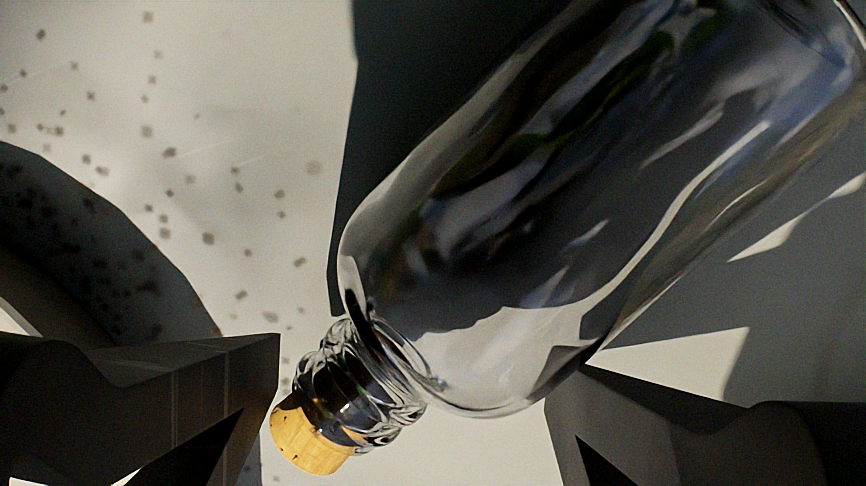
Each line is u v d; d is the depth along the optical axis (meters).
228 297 0.138
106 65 0.122
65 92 0.125
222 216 0.131
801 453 0.056
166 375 0.080
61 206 0.133
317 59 0.120
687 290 0.130
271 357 0.120
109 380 0.073
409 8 0.115
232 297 0.138
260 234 0.132
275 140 0.125
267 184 0.128
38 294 0.129
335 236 0.131
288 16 0.117
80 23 0.120
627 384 0.102
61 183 0.131
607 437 0.097
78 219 0.134
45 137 0.128
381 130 0.123
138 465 0.075
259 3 0.117
